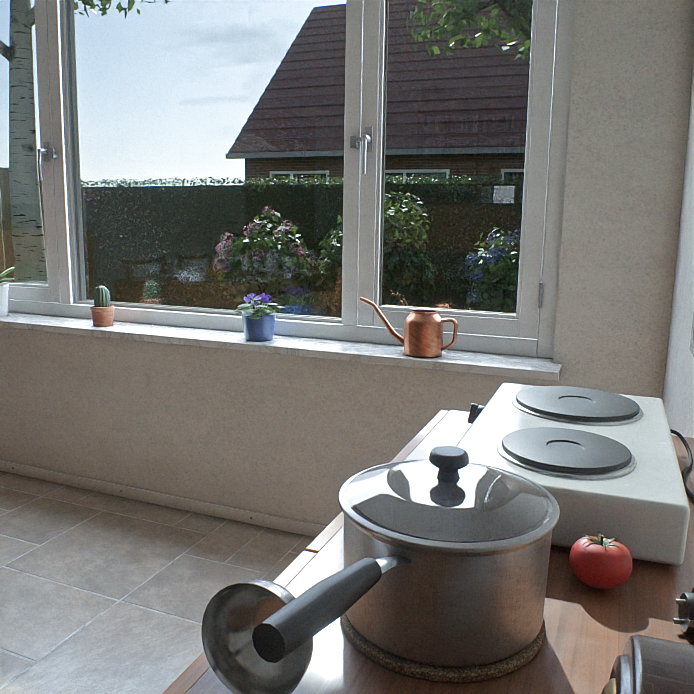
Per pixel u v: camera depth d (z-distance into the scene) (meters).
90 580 2.130
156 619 1.929
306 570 0.669
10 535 2.416
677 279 1.791
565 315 2.017
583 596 0.627
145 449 2.706
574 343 2.021
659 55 1.807
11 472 3.009
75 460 2.862
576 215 1.958
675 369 1.645
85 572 2.177
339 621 0.583
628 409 0.961
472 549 0.480
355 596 0.410
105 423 2.762
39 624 1.885
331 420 2.370
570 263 1.987
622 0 1.817
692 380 1.305
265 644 0.352
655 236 1.889
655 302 1.918
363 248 2.294
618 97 1.863
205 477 2.617
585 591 0.635
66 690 1.618
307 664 0.464
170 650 1.789
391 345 2.301
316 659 0.531
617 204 1.912
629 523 0.674
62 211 2.752
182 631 1.876
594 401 1.005
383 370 2.266
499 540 0.489
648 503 0.665
